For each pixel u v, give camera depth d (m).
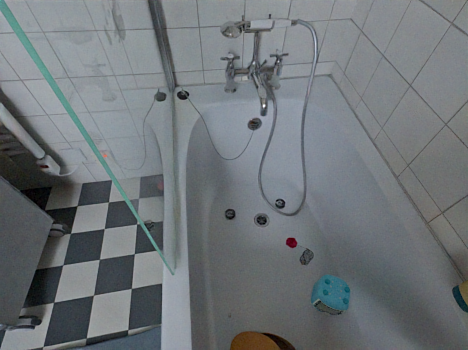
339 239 1.030
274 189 1.253
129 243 1.221
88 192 1.378
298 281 1.007
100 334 1.012
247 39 0.926
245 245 1.084
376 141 0.862
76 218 1.289
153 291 1.102
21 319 0.974
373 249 0.835
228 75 0.950
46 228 1.134
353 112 0.957
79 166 1.302
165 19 0.834
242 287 0.988
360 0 0.870
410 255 0.690
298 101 1.007
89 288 1.105
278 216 1.168
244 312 0.939
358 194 0.879
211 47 0.927
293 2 0.856
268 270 1.027
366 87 0.885
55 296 1.087
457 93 0.584
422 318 0.675
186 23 0.853
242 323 0.920
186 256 0.634
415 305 0.693
